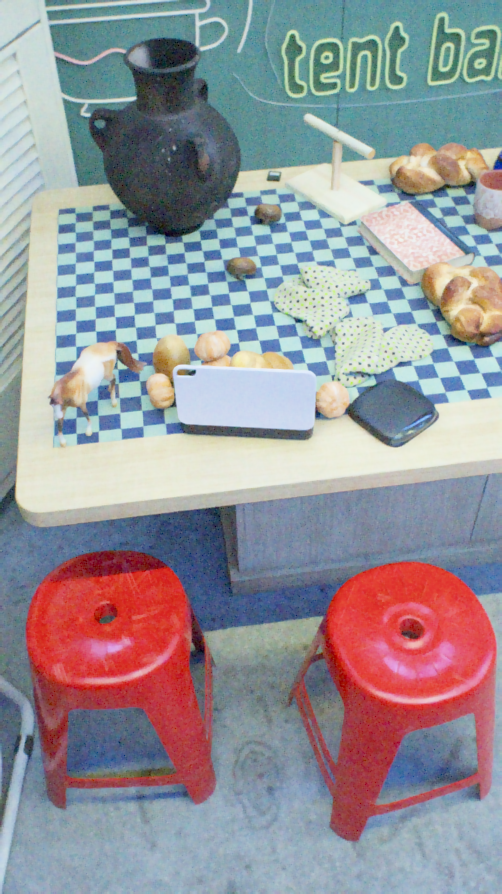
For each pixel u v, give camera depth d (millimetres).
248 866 1694
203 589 2125
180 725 1598
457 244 1731
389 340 1554
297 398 1352
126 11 2352
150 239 1828
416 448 1413
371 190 1935
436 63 2574
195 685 1954
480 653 1485
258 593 2114
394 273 1729
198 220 1765
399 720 1450
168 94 1611
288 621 2060
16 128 1896
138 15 2354
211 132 1668
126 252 1798
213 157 1668
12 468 2244
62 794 1731
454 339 1591
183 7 2364
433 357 1559
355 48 2509
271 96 2581
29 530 2260
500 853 1699
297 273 1736
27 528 2264
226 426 1419
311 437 1435
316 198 1891
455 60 2575
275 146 2700
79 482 1381
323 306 1624
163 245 1812
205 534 2238
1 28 1745
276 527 1963
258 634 2038
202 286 1715
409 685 1449
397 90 2619
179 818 1759
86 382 1377
